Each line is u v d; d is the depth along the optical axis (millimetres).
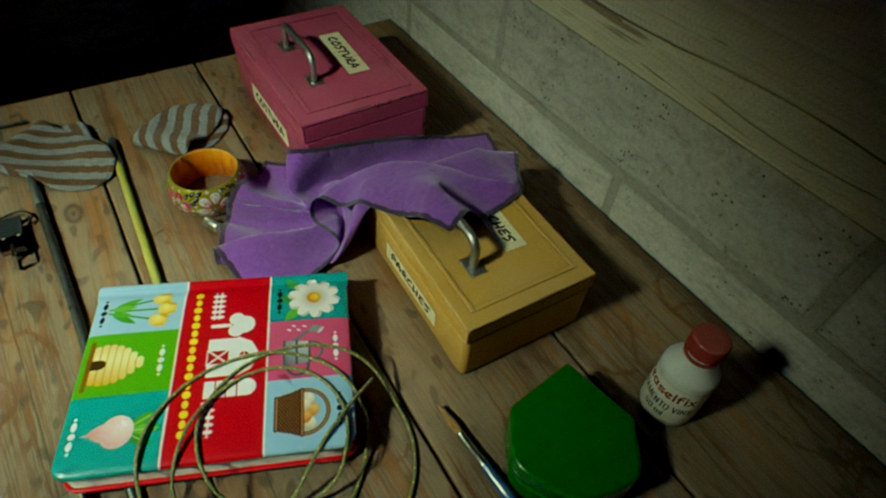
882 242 418
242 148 690
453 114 760
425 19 846
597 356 524
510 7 670
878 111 370
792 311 501
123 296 494
